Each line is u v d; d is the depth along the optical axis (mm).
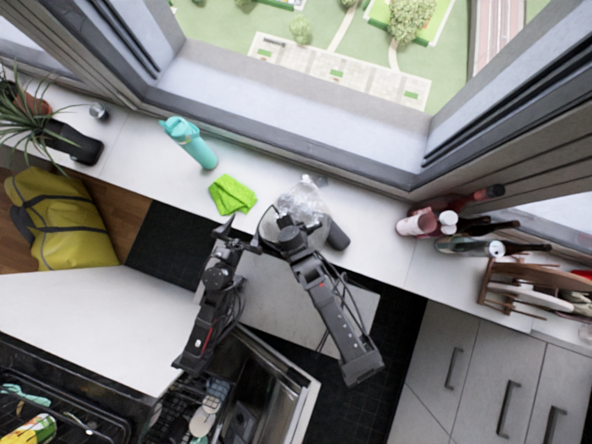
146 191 802
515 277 729
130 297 1046
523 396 690
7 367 532
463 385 903
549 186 442
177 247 1466
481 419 787
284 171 808
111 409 519
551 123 312
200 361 600
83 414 515
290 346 1384
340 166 720
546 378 651
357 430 1321
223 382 825
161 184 805
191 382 764
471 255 697
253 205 789
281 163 812
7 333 569
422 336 1247
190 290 1430
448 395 953
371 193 796
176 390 846
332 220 730
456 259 765
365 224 782
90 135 831
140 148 823
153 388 587
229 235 1473
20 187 1171
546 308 625
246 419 984
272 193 798
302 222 610
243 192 779
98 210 1500
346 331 408
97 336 704
